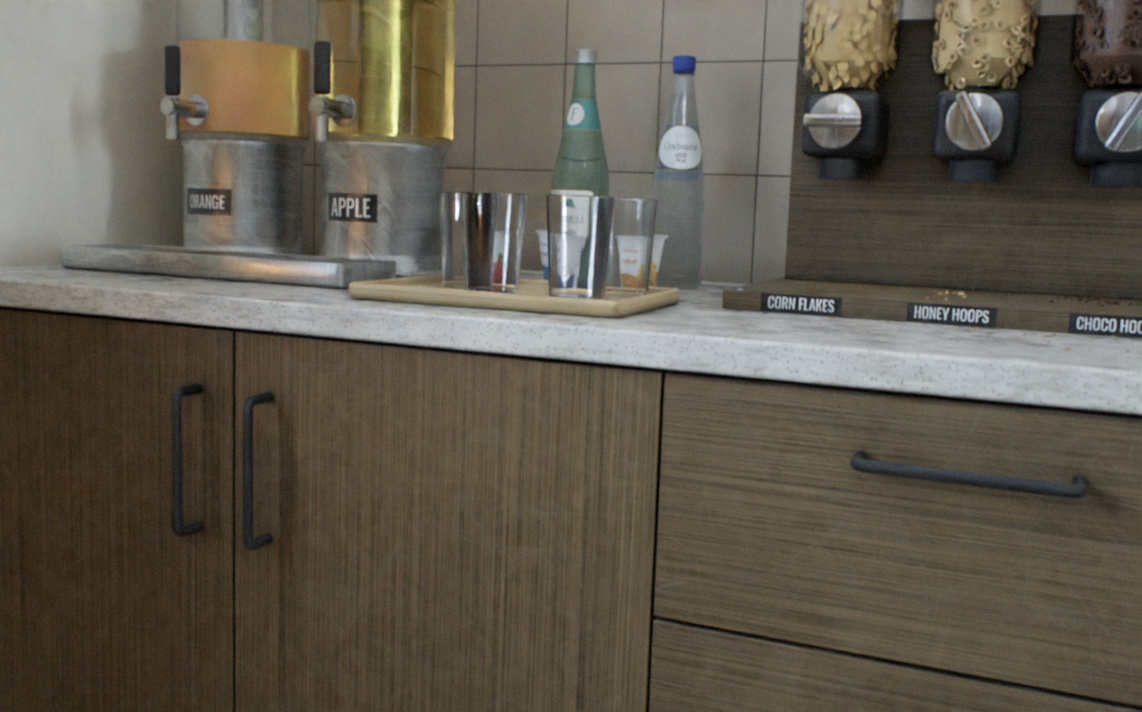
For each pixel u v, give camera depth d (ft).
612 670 3.312
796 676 3.090
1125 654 2.753
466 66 5.715
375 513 3.594
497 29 5.627
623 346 3.162
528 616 3.407
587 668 3.344
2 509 4.272
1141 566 2.720
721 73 5.197
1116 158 3.936
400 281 4.096
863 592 2.994
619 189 5.450
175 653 3.991
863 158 4.360
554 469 3.325
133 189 5.582
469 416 3.422
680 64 4.833
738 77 5.167
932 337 3.258
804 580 3.055
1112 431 2.717
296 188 5.248
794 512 3.048
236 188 5.048
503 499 3.403
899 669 2.976
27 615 4.273
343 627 3.687
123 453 3.999
